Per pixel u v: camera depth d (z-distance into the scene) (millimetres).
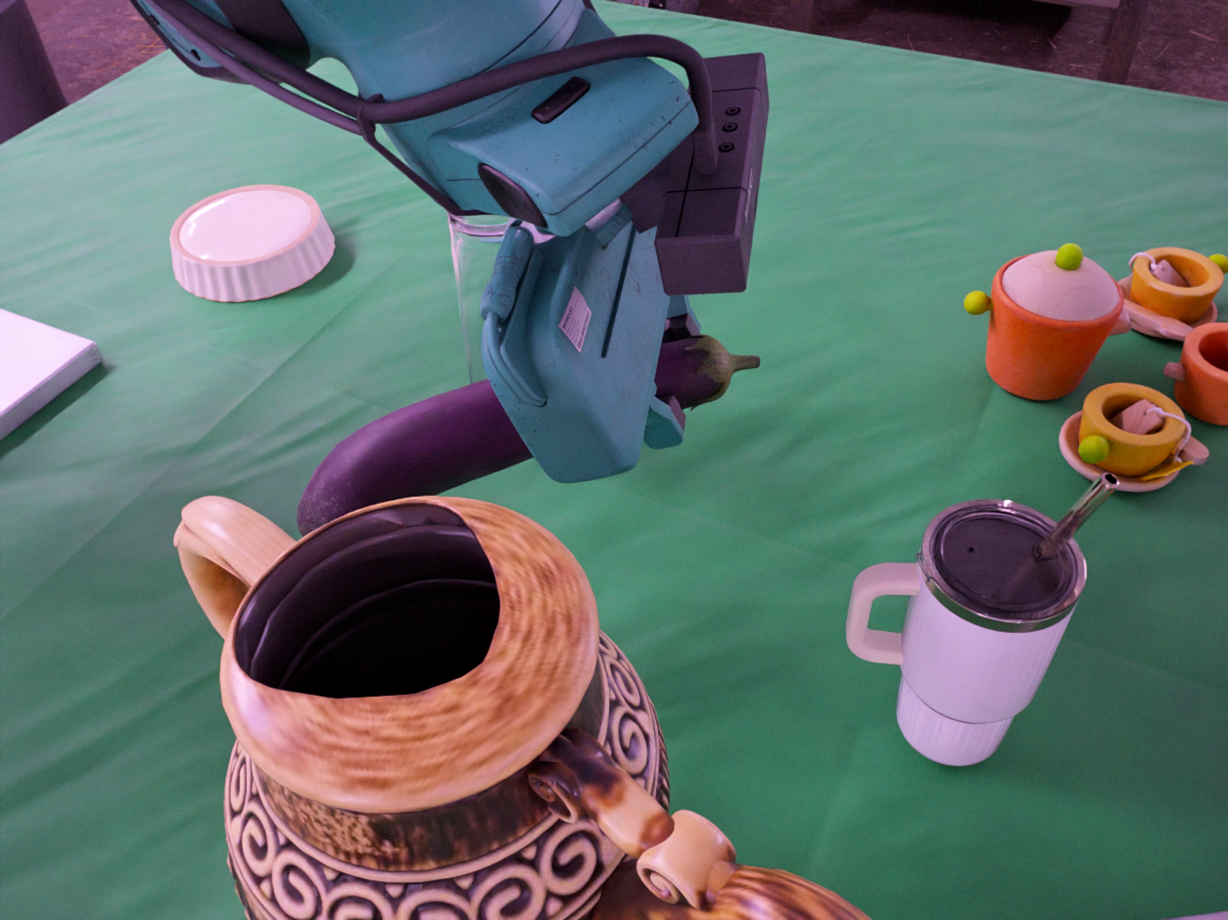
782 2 3311
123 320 778
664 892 279
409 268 810
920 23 3164
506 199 381
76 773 518
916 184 867
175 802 506
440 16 358
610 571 594
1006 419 668
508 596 306
